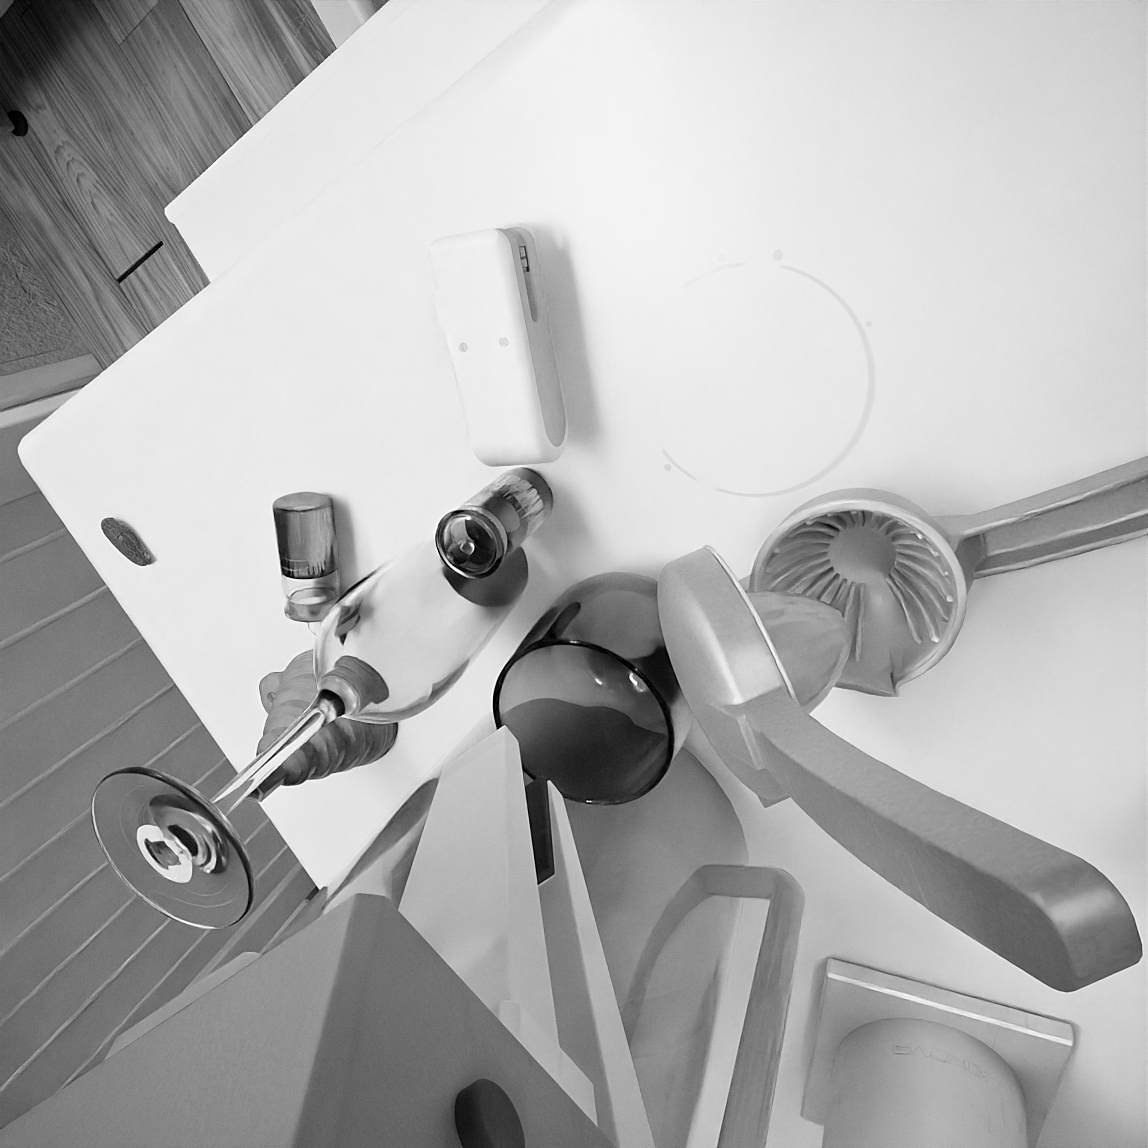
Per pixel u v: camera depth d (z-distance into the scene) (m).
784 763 0.245
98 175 1.474
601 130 0.355
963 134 0.315
